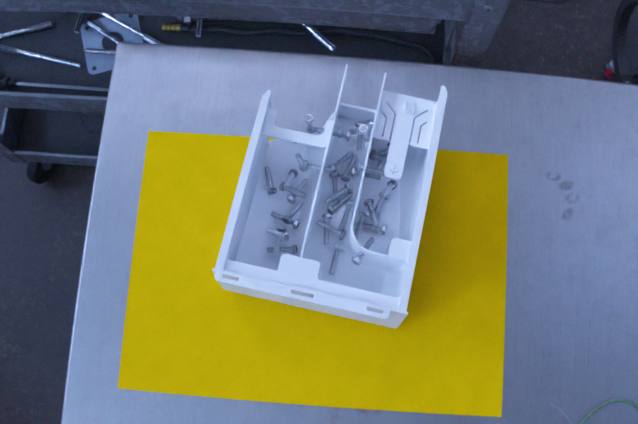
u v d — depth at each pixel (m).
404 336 0.802
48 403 1.625
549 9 1.829
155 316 0.808
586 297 0.810
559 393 0.787
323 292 0.717
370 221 0.791
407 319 0.806
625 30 1.656
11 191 1.734
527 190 0.837
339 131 0.792
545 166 0.843
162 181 0.842
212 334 0.804
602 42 1.809
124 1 0.923
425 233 0.826
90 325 0.807
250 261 0.791
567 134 0.851
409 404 0.786
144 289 0.815
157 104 0.863
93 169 1.744
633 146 0.848
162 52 0.877
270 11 0.926
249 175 0.755
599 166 0.843
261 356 0.798
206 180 0.841
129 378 0.794
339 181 0.806
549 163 0.844
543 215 0.831
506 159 0.845
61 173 1.743
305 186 0.833
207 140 0.852
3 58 1.289
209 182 0.841
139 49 0.878
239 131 0.854
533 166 0.843
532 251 0.822
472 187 0.838
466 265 0.818
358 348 0.799
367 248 0.744
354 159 0.807
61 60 1.276
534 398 0.786
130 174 0.844
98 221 0.833
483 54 0.925
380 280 0.775
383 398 0.788
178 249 0.824
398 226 0.791
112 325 0.807
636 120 0.855
